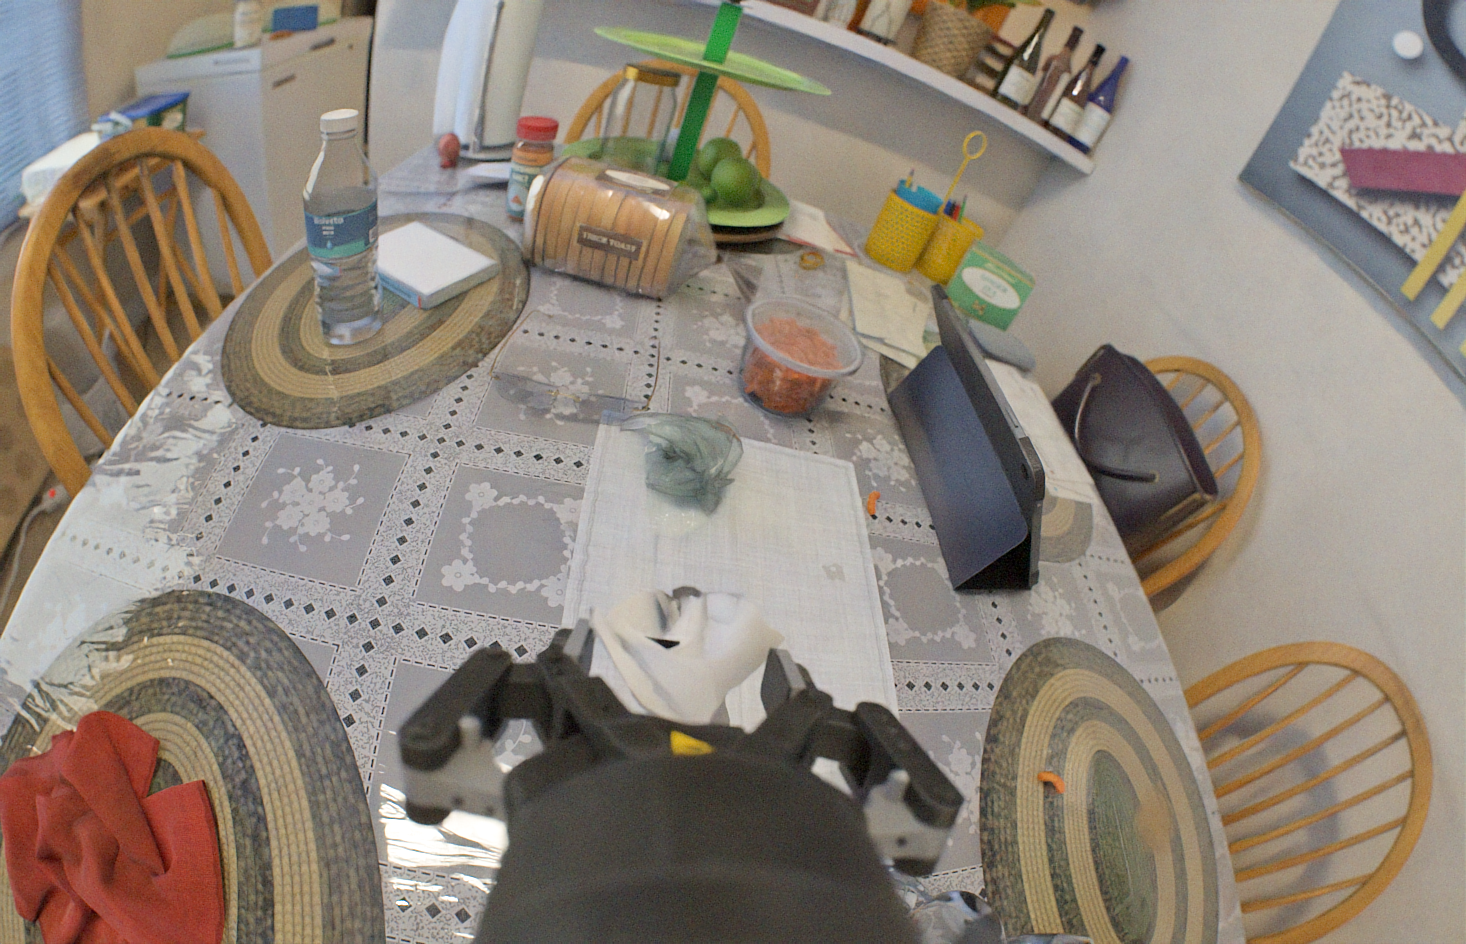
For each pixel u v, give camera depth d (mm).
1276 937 382
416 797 103
